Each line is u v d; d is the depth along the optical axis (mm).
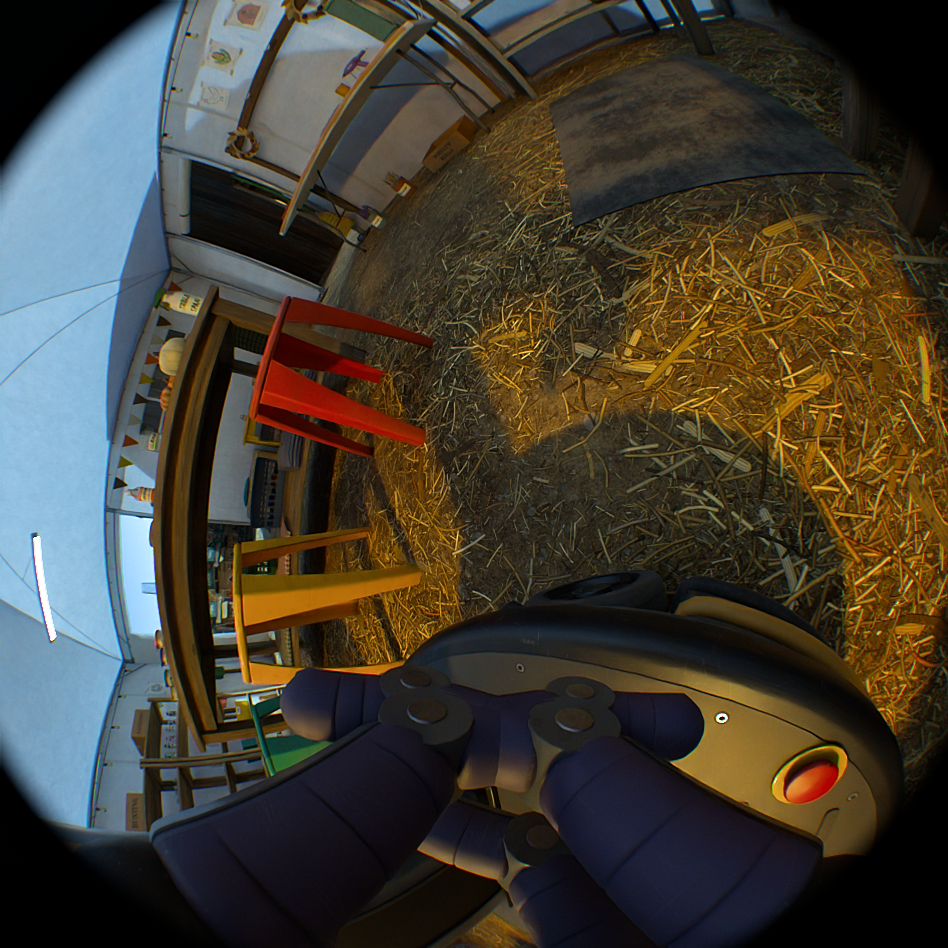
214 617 4950
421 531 686
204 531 1155
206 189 1711
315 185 1449
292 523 1033
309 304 534
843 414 151
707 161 231
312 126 907
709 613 144
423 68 483
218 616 5072
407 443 793
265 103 578
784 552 198
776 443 221
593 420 411
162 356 601
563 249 484
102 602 1287
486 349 611
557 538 427
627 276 382
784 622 105
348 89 520
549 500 448
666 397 332
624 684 115
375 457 937
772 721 52
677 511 306
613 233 400
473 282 690
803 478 192
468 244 748
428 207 1094
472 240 736
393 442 856
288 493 1185
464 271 733
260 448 3182
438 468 671
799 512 191
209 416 1179
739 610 130
